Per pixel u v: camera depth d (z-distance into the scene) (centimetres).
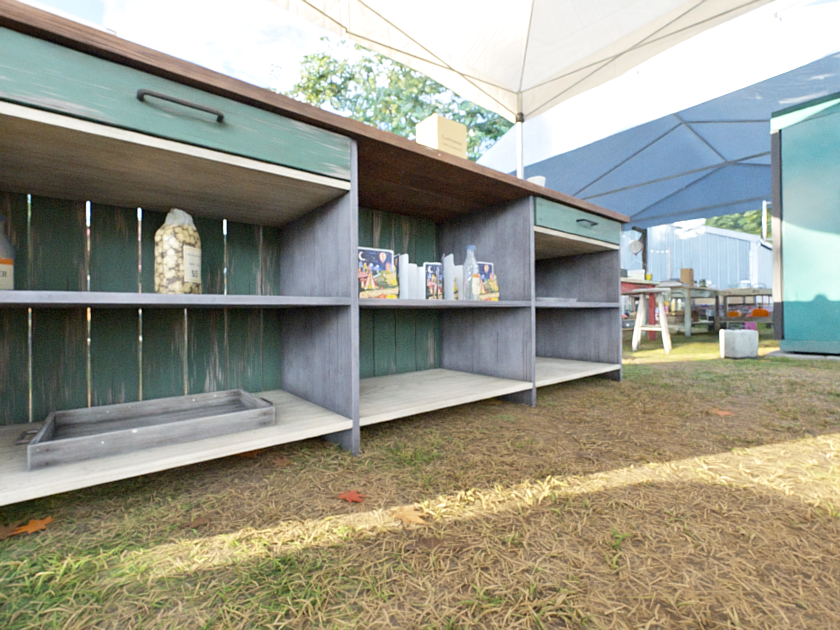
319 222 121.5
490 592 51.6
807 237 290.9
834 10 245.5
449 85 246.8
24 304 75.4
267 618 48.7
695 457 99.3
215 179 96.5
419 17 222.0
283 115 93.5
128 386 120.2
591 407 154.5
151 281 124.3
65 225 111.4
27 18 63.4
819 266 286.0
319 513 74.5
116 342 118.5
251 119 88.1
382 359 180.5
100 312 116.1
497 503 77.4
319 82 1423.8
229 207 121.7
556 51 256.6
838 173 278.3
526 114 285.1
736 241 1477.7
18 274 105.3
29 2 72.0
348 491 84.0
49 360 109.0
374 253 125.0
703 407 152.7
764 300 795.5
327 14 188.2
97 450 78.5
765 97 386.8
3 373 103.3
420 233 195.9
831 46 246.5
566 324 234.9
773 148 305.6
